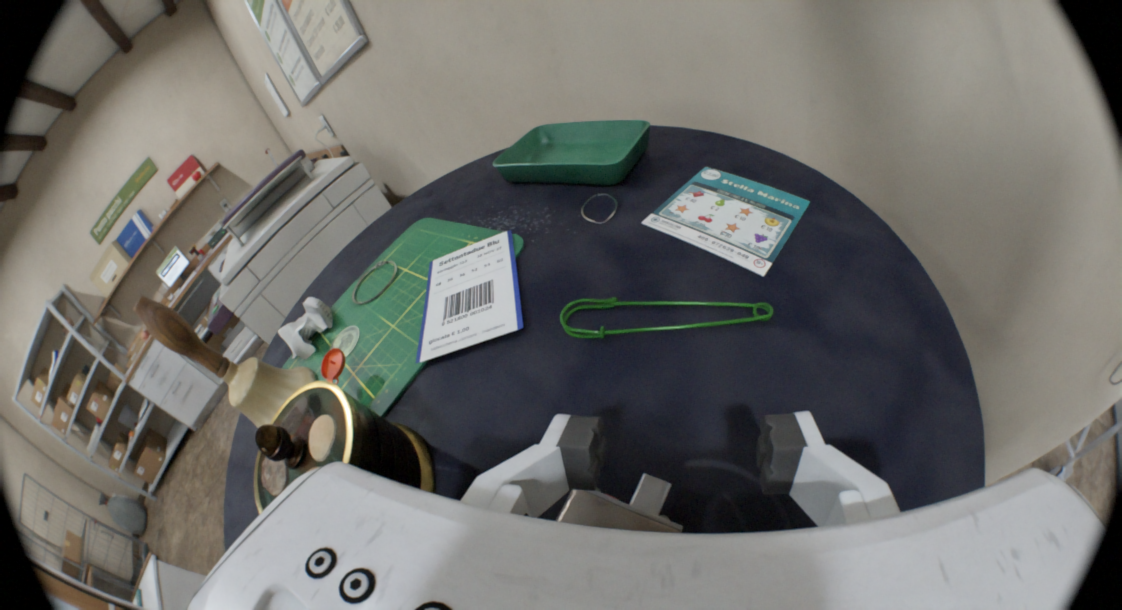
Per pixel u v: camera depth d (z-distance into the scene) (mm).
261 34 863
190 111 1438
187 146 1547
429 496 67
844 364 138
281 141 2264
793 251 192
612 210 270
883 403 118
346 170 882
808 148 290
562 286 231
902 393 116
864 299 154
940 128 159
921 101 160
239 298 711
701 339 176
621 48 342
